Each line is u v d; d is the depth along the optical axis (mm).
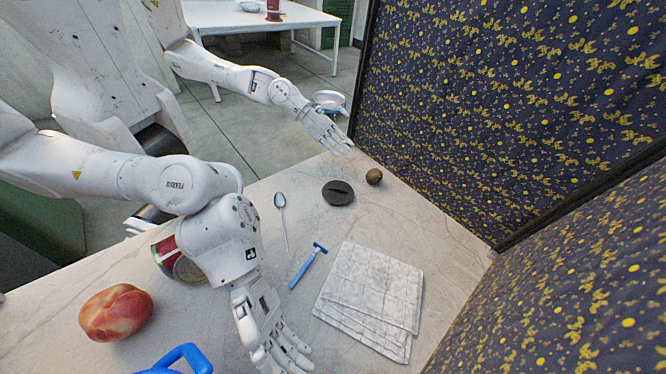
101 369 342
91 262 448
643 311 156
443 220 610
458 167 536
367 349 391
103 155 322
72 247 1122
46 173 309
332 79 3273
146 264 455
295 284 452
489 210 523
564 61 330
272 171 1803
